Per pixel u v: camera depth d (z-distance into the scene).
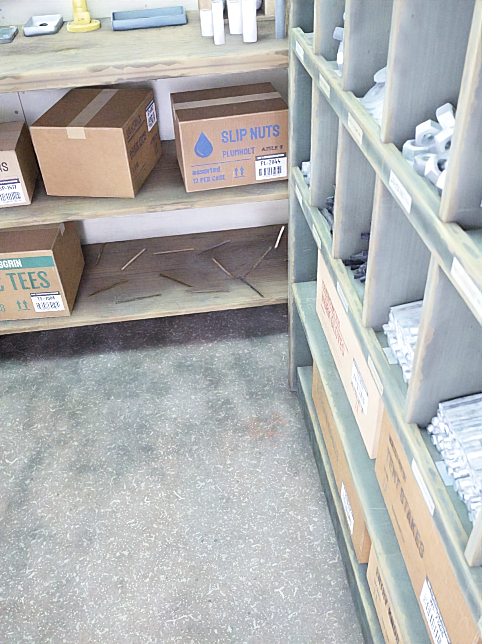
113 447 1.694
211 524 1.489
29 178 1.719
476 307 0.525
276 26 1.458
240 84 1.921
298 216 1.453
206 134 1.604
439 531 0.679
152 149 1.815
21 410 1.824
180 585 1.372
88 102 1.727
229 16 1.515
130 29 1.624
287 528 1.469
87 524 1.507
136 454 1.671
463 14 0.654
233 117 1.589
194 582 1.376
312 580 1.365
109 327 2.113
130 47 1.485
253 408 1.781
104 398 1.845
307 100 1.281
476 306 0.524
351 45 0.848
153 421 1.762
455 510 0.669
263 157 1.673
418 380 0.720
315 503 1.520
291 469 1.604
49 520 1.522
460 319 0.667
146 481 1.599
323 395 1.491
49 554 1.449
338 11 0.999
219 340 2.028
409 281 0.873
